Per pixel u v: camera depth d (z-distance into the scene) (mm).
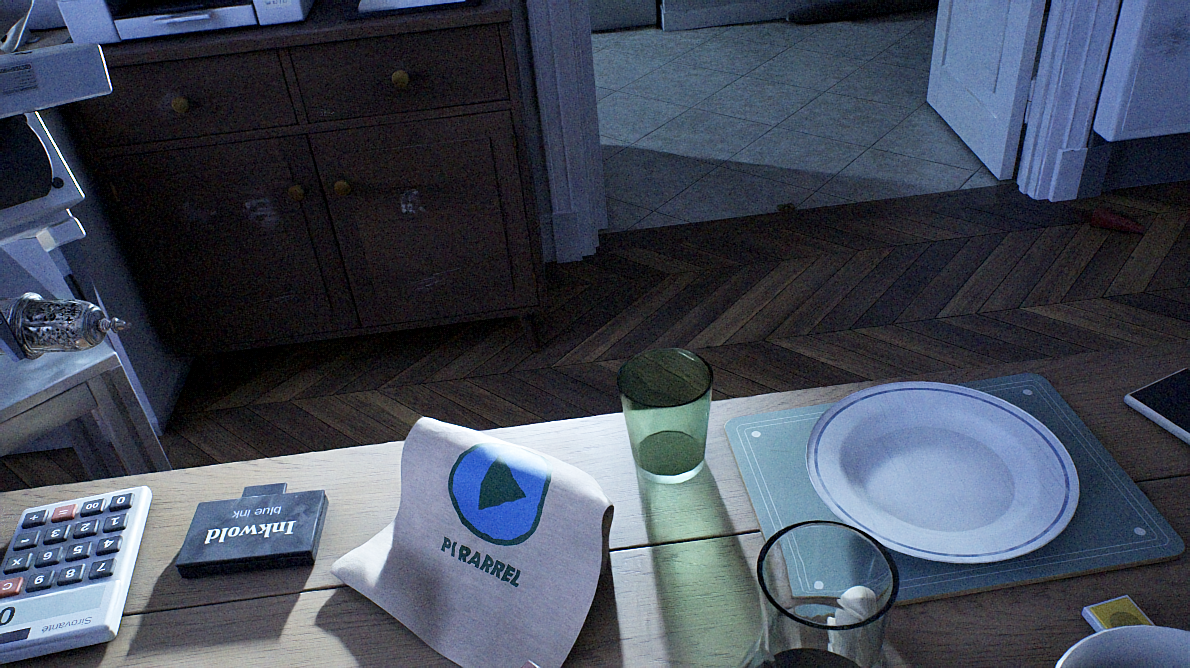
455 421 2032
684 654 645
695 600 680
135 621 708
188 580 736
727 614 668
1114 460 748
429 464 739
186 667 671
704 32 3911
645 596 687
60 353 1052
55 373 1021
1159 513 701
